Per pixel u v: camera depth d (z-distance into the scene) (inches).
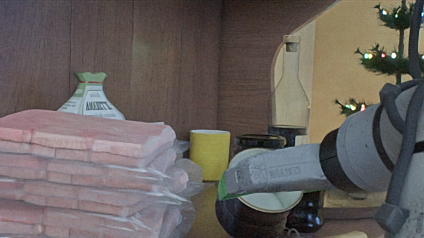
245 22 53.69
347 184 19.07
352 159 17.92
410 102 15.07
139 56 45.15
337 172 18.97
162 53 47.58
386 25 57.63
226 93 54.92
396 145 16.37
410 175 14.58
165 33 47.72
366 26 72.10
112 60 42.60
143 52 45.52
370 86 72.19
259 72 53.25
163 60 47.76
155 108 47.33
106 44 41.95
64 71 38.75
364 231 34.75
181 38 49.69
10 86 35.18
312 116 75.84
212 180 48.88
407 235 13.71
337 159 18.78
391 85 16.98
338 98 74.13
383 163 17.04
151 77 46.60
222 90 55.10
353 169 18.05
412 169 14.63
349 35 73.13
